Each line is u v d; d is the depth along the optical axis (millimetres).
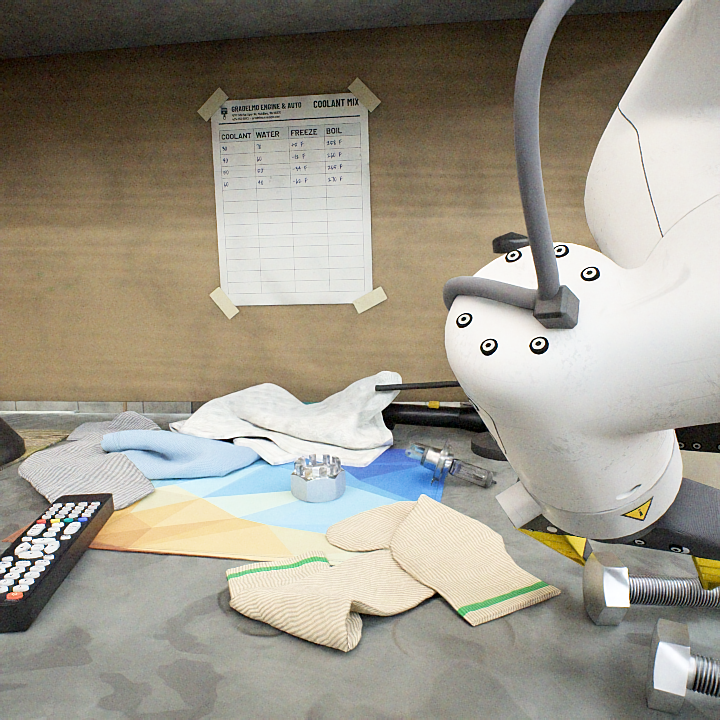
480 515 576
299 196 900
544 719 322
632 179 259
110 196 936
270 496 631
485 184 869
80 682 361
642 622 403
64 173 939
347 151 882
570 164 851
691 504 331
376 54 860
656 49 255
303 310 927
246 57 881
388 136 875
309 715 331
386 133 874
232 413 834
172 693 350
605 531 303
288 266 917
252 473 699
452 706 334
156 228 935
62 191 944
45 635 407
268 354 944
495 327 242
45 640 402
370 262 902
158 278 947
